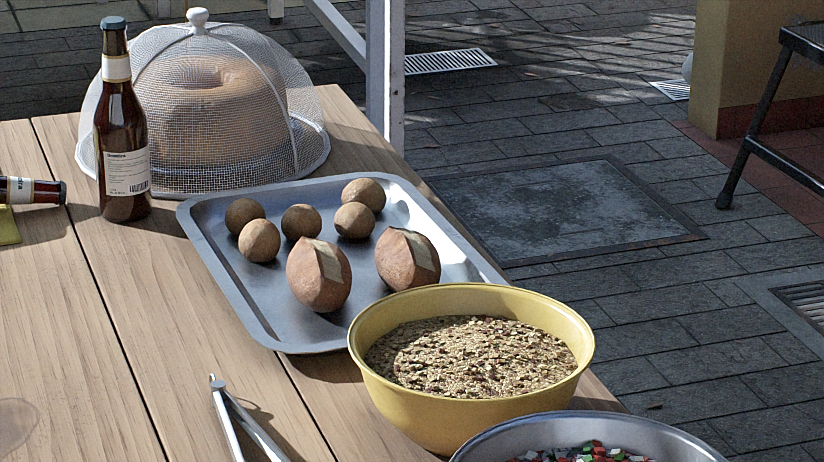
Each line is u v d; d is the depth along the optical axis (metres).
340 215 1.916
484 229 3.733
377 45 4.025
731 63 4.143
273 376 1.645
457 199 3.877
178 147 2.047
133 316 1.753
